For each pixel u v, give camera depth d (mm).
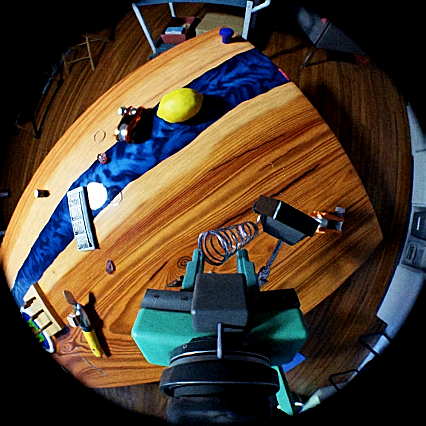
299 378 1244
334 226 405
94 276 440
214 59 411
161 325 106
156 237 432
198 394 62
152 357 105
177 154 424
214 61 411
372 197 1166
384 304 1062
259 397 59
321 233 426
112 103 420
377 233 423
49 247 440
